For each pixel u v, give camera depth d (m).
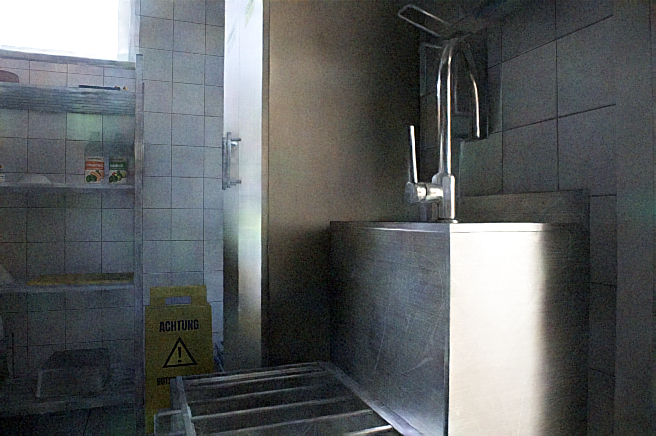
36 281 1.741
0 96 1.753
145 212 2.186
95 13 2.283
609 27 0.775
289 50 1.190
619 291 0.750
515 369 0.746
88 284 1.759
